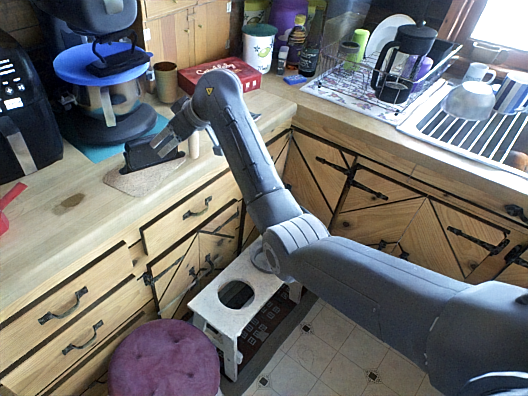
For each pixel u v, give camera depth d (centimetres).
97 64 88.1
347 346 158.6
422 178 108.6
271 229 59.0
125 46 101.0
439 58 120.1
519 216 95.2
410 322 33.2
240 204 133.9
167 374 104.0
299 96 124.0
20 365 84.5
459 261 113.5
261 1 138.4
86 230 79.9
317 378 148.9
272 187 62.5
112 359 108.0
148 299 118.8
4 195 87.5
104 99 87.8
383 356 155.7
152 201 88.7
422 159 103.0
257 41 126.4
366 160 117.9
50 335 89.6
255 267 137.0
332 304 45.8
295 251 54.1
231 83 64.7
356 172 120.5
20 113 80.6
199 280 136.6
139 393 100.6
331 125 116.6
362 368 152.0
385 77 112.2
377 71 108.8
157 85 114.6
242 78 120.3
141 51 93.7
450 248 113.1
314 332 163.0
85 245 78.9
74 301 87.0
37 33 106.1
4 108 78.0
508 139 126.5
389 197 117.4
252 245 141.4
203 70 124.1
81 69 90.5
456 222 107.0
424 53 103.9
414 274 36.5
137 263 102.6
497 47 126.6
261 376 149.2
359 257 43.0
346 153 119.1
